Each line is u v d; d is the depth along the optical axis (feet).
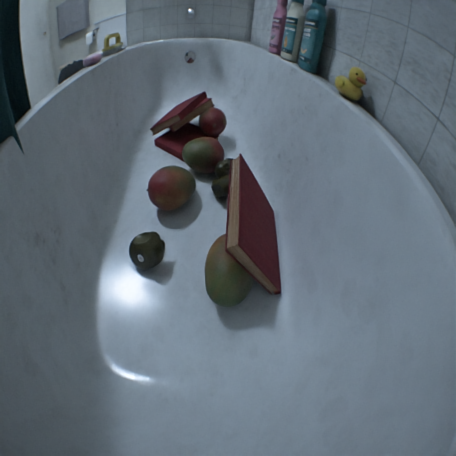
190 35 2.810
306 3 1.164
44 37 2.796
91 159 1.474
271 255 1.338
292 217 1.534
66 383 0.624
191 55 2.857
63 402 0.512
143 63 2.562
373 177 0.740
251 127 2.476
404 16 0.324
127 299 1.243
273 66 1.773
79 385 0.698
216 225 1.704
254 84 2.376
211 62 3.004
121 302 1.221
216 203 1.857
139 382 0.922
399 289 0.530
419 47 0.339
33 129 0.681
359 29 0.725
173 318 1.214
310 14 0.979
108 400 0.748
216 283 1.095
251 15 2.627
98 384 0.802
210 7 2.459
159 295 1.296
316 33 1.025
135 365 0.988
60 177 1.032
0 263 0.432
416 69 0.428
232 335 1.183
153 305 1.249
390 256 0.616
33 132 0.685
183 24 2.628
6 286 0.453
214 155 1.906
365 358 0.593
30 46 2.327
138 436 0.583
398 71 0.561
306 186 1.371
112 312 1.163
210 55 2.922
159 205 1.555
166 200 1.526
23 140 0.603
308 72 1.276
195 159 1.885
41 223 0.819
